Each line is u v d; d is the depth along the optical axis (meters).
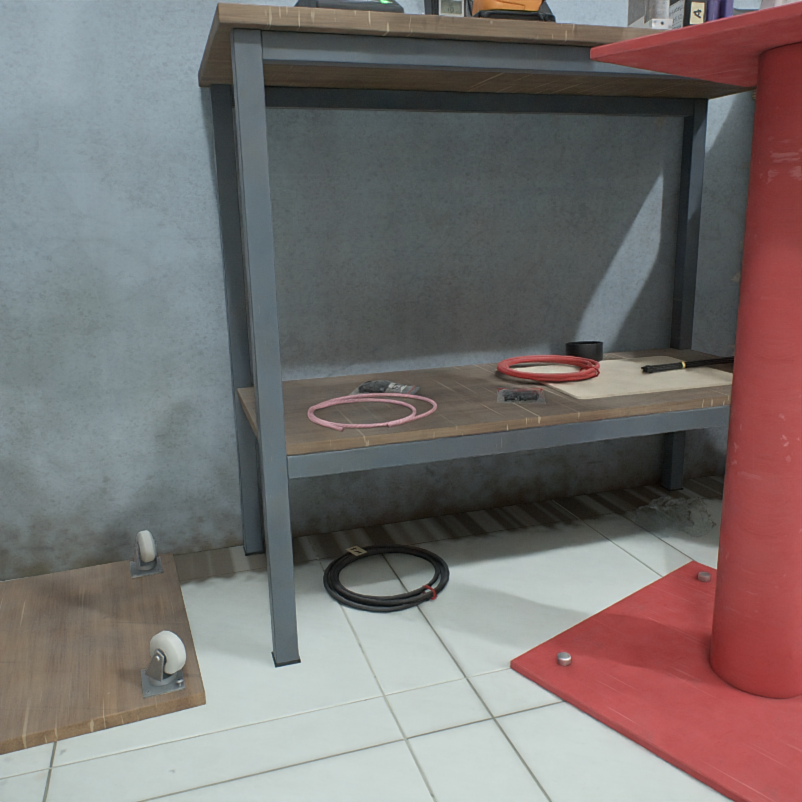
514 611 1.143
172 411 1.306
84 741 0.877
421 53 0.901
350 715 0.913
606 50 0.798
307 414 1.102
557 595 1.188
